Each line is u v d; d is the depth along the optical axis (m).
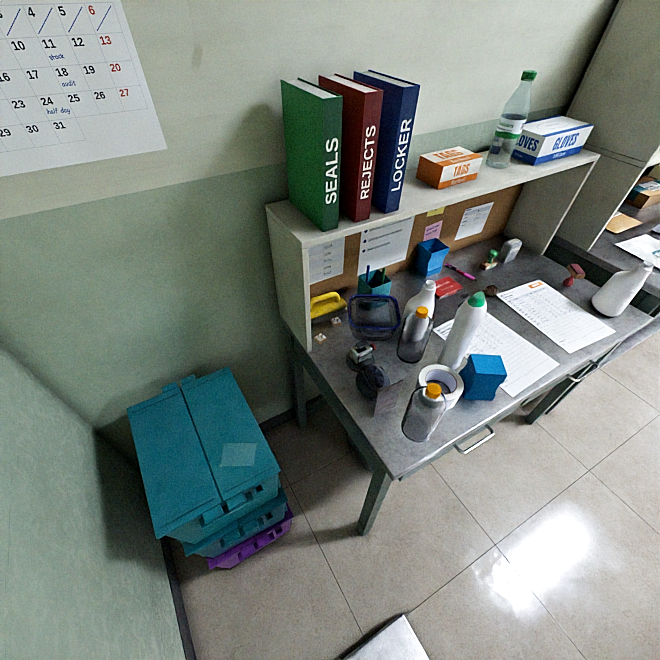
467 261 1.319
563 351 1.009
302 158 0.703
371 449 0.821
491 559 1.293
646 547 1.321
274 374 1.368
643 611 1.189
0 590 0.500
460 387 0.863
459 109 0.958
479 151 1.106
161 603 1.030
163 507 0.787
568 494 1.454
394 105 0.655
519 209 1.351
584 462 1.549
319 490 1.462
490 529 1.362
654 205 1.511
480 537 1.343
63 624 0.596
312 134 0.633
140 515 1.160
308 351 0.998
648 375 1.882
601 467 1.533
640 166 1.045
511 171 0.978
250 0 0.591
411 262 1.273
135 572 0.947
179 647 1.025
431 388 0.701
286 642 1.132
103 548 0.833
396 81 0.665
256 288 1.026
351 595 1.217
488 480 1.493
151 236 0.774
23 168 0.590
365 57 0.745
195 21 0.575
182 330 0.994
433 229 1.207
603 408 1.740
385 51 0.758
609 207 1.153
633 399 1.777
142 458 0.865
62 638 0.580
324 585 1.237
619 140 1.066
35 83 0.531
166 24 0.560
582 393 1.801
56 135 0.583
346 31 0.694
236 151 0.743
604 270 1.255
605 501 1.435
